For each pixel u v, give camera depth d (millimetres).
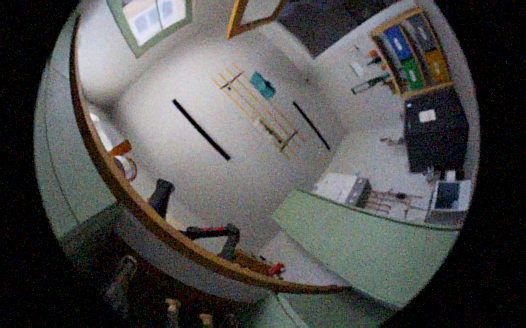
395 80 974
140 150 1482
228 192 1839
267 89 1616
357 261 504
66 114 97
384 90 1400
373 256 440
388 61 988
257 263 1172
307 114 2369
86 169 135
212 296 248
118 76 1083
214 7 1462
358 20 3972
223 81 1937
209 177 1776
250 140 2000
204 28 1804
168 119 1652
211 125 1841
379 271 309
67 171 68
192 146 1738
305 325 105
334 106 2462
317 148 2385
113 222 166
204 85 1843
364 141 2057
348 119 2401
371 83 1482
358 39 1194
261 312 216
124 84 1295
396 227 454
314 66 2097
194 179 1709
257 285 304
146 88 1548
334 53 1651
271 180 2054
